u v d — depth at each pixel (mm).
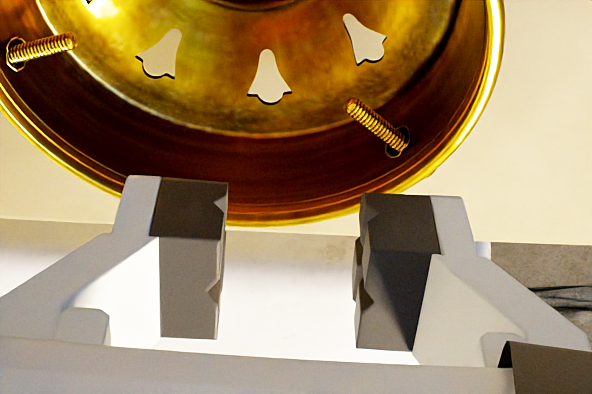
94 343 106
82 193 288
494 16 172
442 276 126
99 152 220
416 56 211
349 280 387
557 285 1673
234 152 231
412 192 271
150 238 125
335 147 225
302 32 222
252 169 228
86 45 219
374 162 215
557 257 1620
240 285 394
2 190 291
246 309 403
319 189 220
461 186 267
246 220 220
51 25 216
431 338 131
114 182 220
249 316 406
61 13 213
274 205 222
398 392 92
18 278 409
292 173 225
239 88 227
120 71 224
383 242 129
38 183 287
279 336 414
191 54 225
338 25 217
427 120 206
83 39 218
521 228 276
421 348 134
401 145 210
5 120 269
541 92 240
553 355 97
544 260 1629
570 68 233
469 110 189
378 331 135
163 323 134
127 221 128
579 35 225
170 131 231
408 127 211
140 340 130
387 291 131
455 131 194
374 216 134
